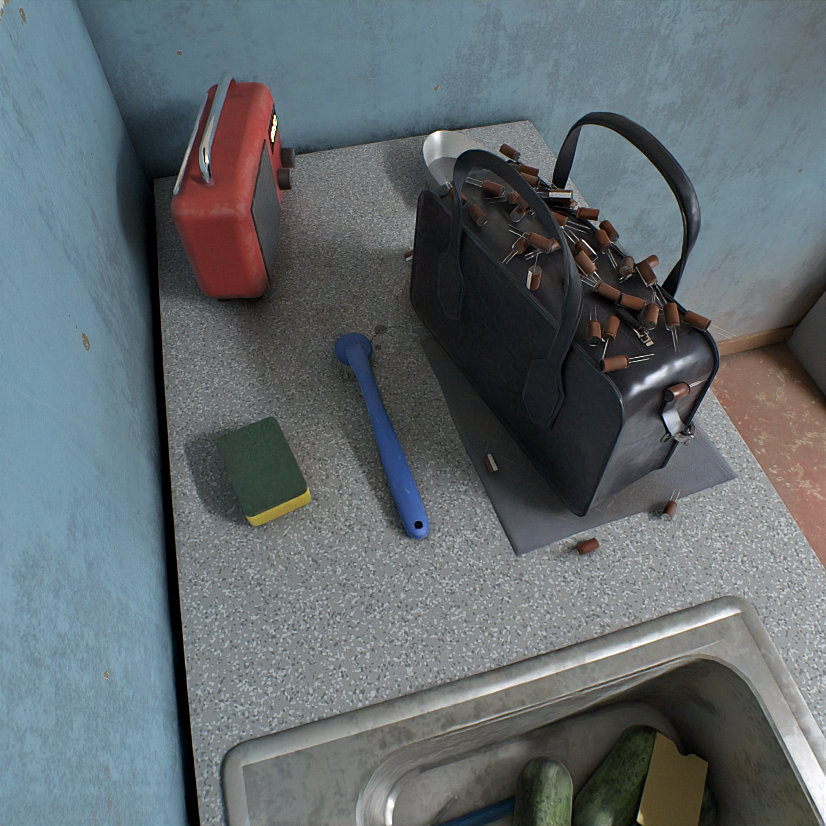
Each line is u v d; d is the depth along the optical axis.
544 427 0.547
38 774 0.279
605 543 0.575
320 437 0.636
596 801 0.561
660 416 0.474
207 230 0.627
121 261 0.650
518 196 0.525
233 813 0.448
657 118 1.044
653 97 1.005
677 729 0.629
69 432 0.415
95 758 0.339
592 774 0.613
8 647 0.282
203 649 0.518
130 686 0.416
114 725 0.375
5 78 0.426
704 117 1.069
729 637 0.524
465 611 0.539
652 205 1.225
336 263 0.778
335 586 0.550
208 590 0.547
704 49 0.951
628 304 0.471
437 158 0.897
